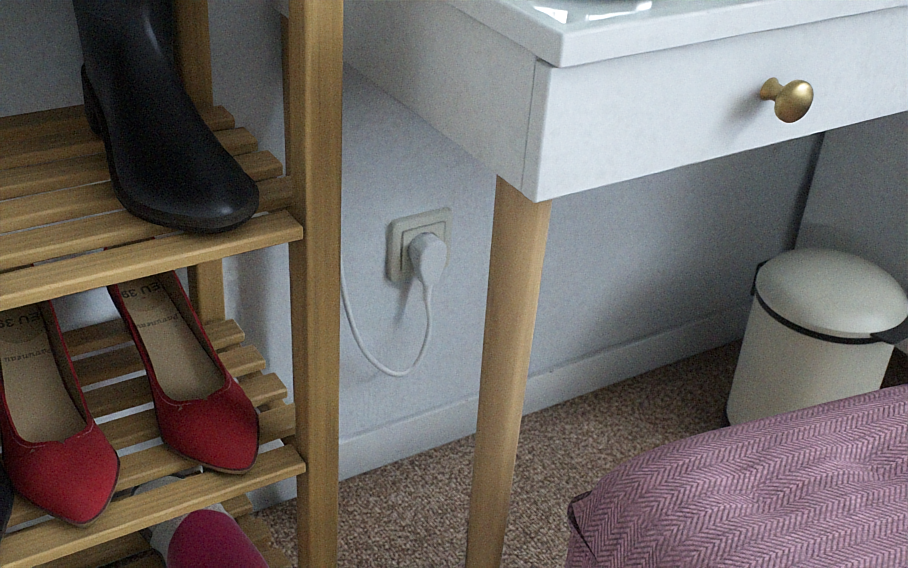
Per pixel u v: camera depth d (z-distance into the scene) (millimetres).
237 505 1204
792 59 785
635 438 1509
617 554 778
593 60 669
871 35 819
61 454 876
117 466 905
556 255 1422
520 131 716
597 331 1545
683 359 1670
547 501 1395
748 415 1459
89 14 839
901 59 853
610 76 700
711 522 744
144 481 913
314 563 998
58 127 932
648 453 821
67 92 978
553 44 657
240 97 1070
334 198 807
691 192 1503
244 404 954
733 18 715
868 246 1535
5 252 754
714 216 1556
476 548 935
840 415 848
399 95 843
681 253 1558
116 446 942
